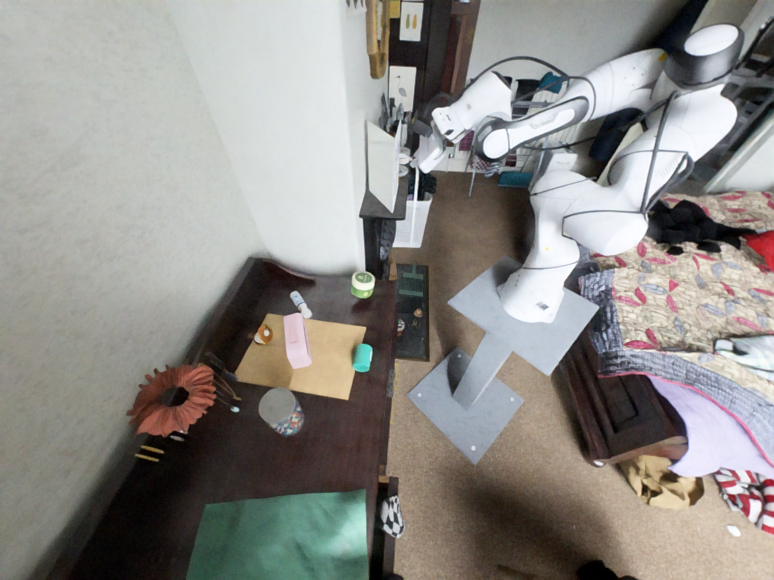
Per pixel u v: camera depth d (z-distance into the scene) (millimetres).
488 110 739
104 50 418
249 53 557
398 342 1706
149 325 531
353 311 828
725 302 1094
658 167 541
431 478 1249
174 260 577
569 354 1458
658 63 601
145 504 503
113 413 476
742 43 495
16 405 352
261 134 672
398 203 909
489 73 700
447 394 1489
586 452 1276
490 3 2231
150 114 499
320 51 544
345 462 570
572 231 603
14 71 327
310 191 774
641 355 997
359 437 601
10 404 346
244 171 748
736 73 3227
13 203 335
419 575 1046
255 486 542
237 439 596
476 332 1767
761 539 1123
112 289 458
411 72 1751
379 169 842
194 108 598
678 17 1746
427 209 2029
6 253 332
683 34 1756
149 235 516
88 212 414
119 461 467
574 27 2286
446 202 2790
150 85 495
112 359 467
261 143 688
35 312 363
